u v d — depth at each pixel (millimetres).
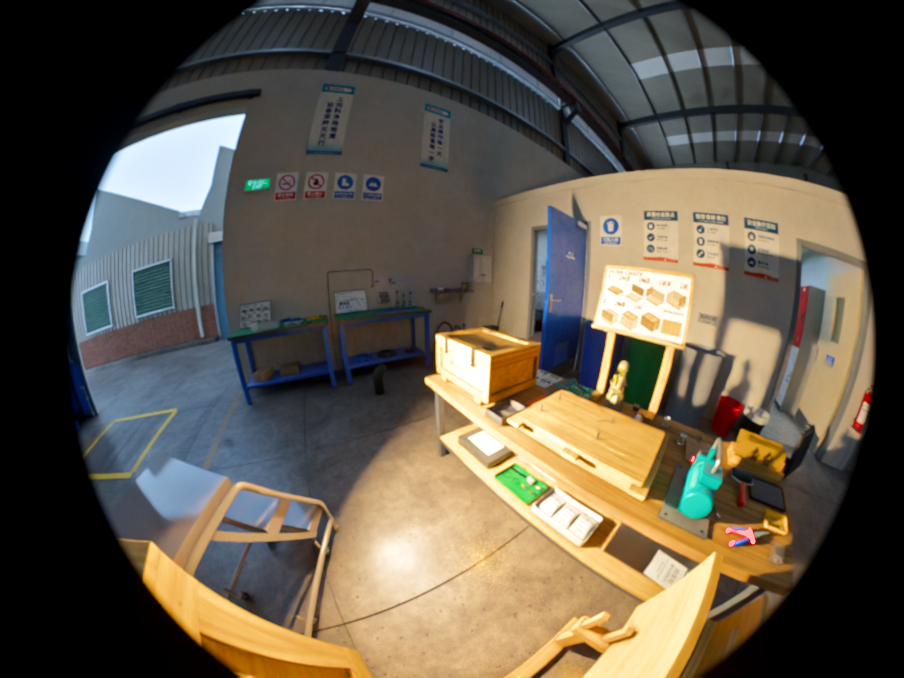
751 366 1199
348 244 2602
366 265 2831
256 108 1078
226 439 1207
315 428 1664
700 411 1464
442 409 1419
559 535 743
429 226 3217
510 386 1131
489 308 4334
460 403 1099
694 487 365
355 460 1394
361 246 2716
